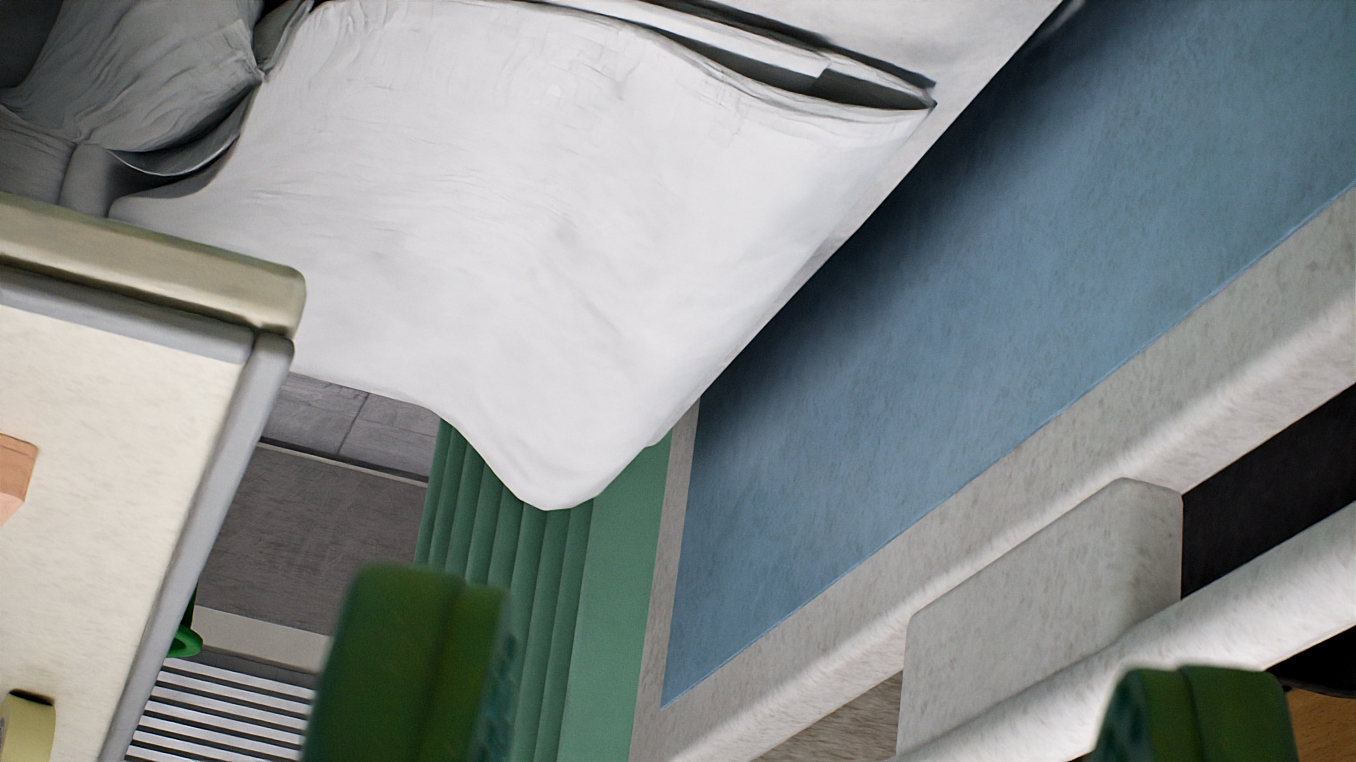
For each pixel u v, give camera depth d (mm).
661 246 904
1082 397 751
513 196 935
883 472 919
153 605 695
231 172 924
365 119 891
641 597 1398
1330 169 618
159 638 701
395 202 955
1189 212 702
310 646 2822
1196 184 702
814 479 1005
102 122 810
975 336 858
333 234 988
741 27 815
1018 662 751
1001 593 781
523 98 862
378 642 130
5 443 573
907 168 918
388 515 2933
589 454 1076
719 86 813
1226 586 624
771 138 827
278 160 922
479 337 1053
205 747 2708
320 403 2800
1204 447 686
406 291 1030
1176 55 741
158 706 2710
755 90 811
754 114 819
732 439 1152
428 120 887
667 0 806
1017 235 842
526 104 866
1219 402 660
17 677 803
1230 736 130
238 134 758
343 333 1076
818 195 863
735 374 1178
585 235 936
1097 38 813
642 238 908
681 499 1224
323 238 992
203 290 491
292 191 953
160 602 668
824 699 972
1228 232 672
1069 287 782
